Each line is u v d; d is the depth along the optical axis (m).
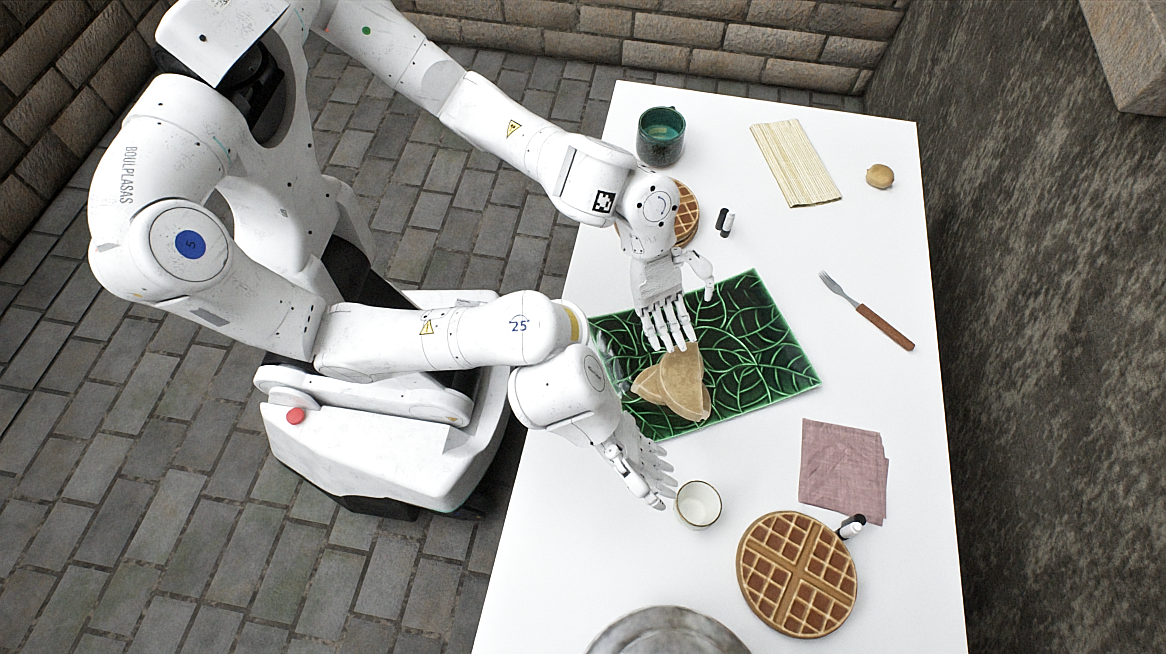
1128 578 0.894
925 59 1.921
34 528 1.634
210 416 1.790
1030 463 1.142
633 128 1.377
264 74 0.740
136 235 0.567
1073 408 1.057
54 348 1.894
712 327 1.117
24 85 2.023
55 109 2.138
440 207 2.181
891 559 0.932
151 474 1.705
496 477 1.710
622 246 0.852
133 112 0.614
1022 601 1.103
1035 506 1.110
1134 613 0.875
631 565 0.924
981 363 1.351
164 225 0.586
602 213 0.761
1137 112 0.958
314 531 1.634
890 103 2.159
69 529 1.631
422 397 1.325
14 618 1.526
